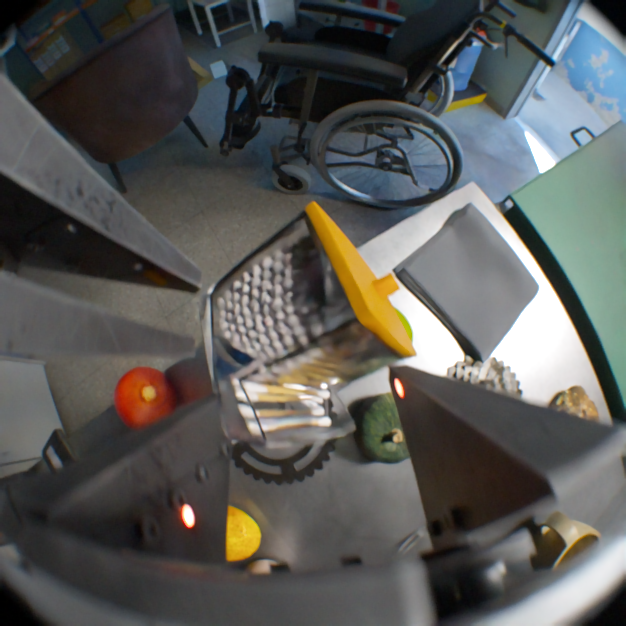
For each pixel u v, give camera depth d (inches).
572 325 11.62
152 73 32.39
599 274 11.36
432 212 13.20
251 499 10.85
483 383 10.58
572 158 13.15
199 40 71.97
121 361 47.71
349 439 11.26
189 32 75.16
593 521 8.78
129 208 2.61
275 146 41.08
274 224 51.62
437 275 12.20
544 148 54.20
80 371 47.67
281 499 10.81
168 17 26.65
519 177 52.24
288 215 51.88
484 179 52.20
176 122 45.62
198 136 53.26
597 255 11.60
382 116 32.58
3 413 29.74
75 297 51.24
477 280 12.05
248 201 53.03
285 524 10.54
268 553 10.21
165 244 3.24
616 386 10.07
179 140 58.42
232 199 53.36
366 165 43.97
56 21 42.41
